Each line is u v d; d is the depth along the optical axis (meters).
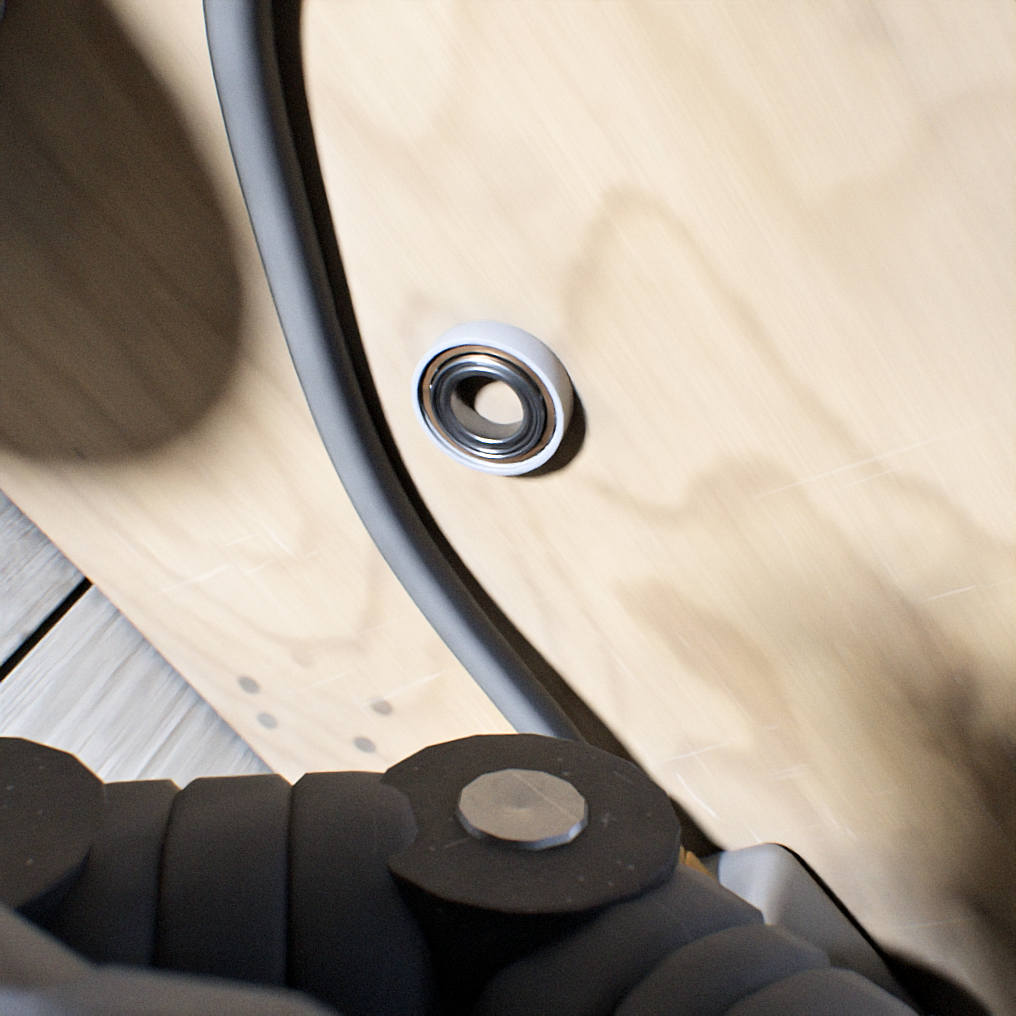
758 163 0.199
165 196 0.240
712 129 0.198
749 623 0.257
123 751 0.316
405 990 0.071
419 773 0.083
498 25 0.199
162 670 0.333
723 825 0.298
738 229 0.207
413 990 0.072
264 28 0.205
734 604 0.256
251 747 0.347
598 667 0.280
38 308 0.269
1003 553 0.228
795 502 0.235
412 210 0.224
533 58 0.201
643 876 0.074
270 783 0.081
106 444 0.288
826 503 0.233
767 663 0.262
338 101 0.216
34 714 0.301
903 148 0.191
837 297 0.208
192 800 0.078
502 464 0.246
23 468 0.302
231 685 0.328
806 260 0.206
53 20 0.225
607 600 0.266
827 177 0.197
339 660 0.308
